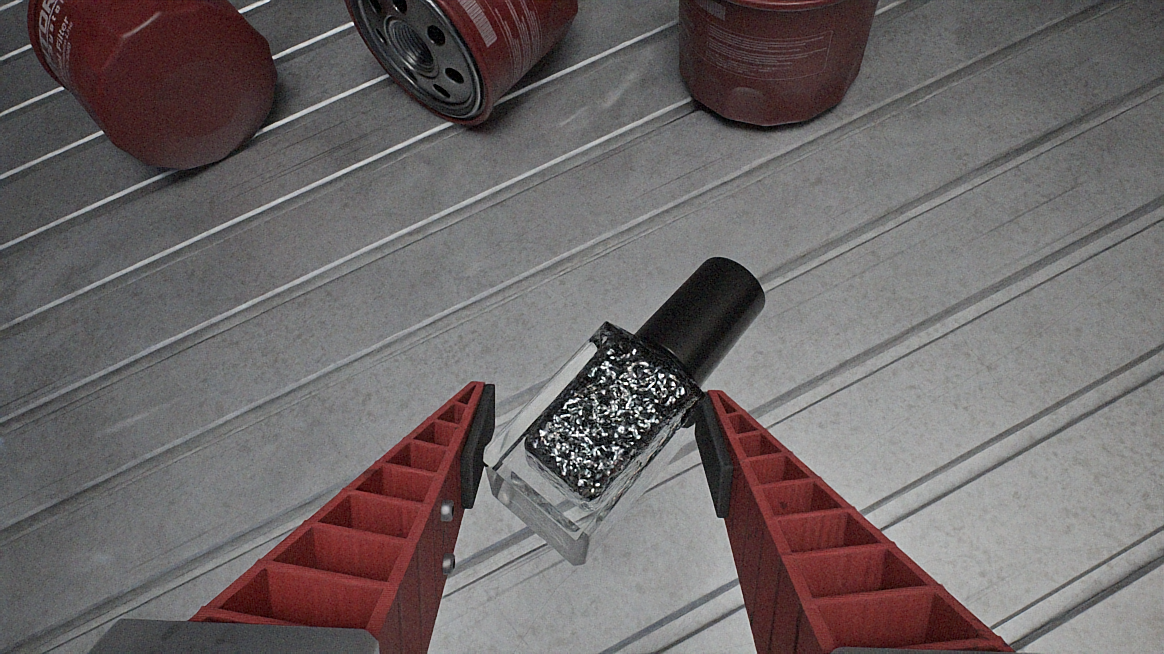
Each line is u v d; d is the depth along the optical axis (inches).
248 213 16.69
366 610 3.49
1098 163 14.56
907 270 14.01
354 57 18.60
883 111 16.13
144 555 13.28
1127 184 14.27
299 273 15.73
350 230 16.09
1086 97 15.32
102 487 14.29
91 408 14.83
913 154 15.19
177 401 14.66
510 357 14.20
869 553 3.89
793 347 13.58
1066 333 13.06
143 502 13.75
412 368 14.35
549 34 15.86
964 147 15.12
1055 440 12.24
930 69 16.16
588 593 12.05
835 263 14.26
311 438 13.93
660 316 6.31
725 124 16.15
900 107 16.31
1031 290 13.51
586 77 17.30
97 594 13.05
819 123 15.85
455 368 14.23
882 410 12.84
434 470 5.00
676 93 16.74
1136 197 14.12
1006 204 14.39
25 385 15.28
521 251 15.28
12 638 12.87
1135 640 10.80
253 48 16.08
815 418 12.92
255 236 16.34
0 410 15.08
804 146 15.83
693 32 14.73
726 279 6.40
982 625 3.29
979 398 12.72
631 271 14.74
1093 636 10.89
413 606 3.77
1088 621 10.99
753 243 14.69
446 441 5.37
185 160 16.67
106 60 14.32
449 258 15.43
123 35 14.22
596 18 18.17
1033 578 11.34
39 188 17.87
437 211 16.03
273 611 3.64
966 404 12.70
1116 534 11.48
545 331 14.36
